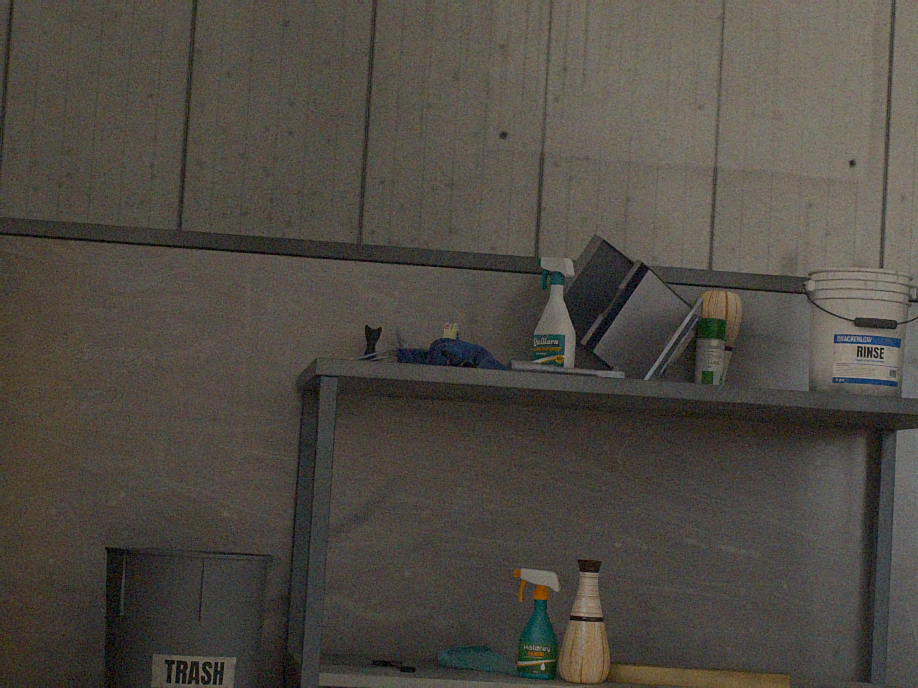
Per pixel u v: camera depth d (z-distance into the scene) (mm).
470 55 5203
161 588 4398
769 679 4658
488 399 4972
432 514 5121
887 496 5195
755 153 5271
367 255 5140
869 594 5235
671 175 5243
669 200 5238
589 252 4912
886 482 5197
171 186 5098
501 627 5124
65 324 5048
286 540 5077
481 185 5186
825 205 5284
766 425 5231
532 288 5185
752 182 5266
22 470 5015
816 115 5296
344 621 5081
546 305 4807
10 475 5011
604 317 4835
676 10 5271
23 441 5019
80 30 5096
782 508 5223
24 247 5048
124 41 5107
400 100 5176
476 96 5198
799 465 5235
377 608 5092
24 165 5060
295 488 5087
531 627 4642
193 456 5064
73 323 5050
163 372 5068
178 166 5103
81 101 5086
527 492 5152
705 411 4923
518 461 5154
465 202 5179
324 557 4438
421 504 5120
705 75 5269
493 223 5184
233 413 5081
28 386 5027
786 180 5276
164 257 5085
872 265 5288
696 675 4661
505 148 5199
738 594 5196
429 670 4693
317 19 5165
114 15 5108
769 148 5276
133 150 5093
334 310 5125
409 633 5097
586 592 4591
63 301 5051
